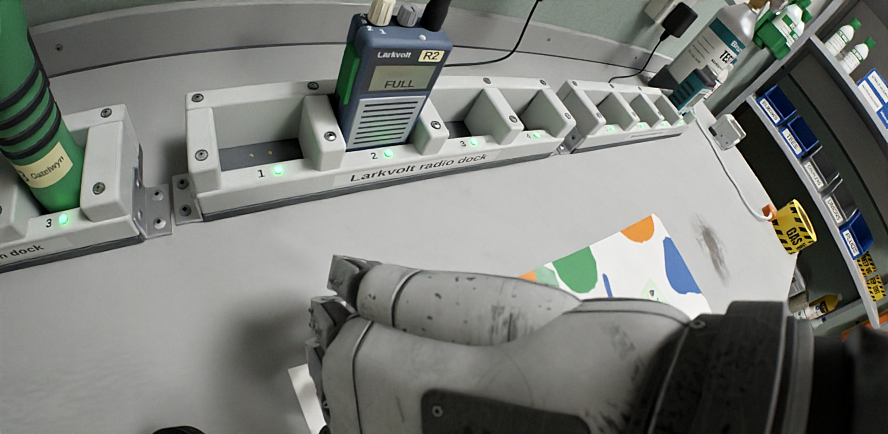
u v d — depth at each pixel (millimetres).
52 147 124
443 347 84
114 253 177
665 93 525
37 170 121
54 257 151
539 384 66
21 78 91
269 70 306
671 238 400
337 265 131
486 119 314
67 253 154
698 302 353
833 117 1092
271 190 219
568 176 379
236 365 178
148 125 231
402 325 92
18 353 117
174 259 193
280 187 220
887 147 719
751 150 1531
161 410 146
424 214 283
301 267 225
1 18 67
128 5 222
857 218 953
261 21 296
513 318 78
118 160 161
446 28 407
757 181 719
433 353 84
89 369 137
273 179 214
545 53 528
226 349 180
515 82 334
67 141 137
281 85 226
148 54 259
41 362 123
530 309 78
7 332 118
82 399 127
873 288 846
